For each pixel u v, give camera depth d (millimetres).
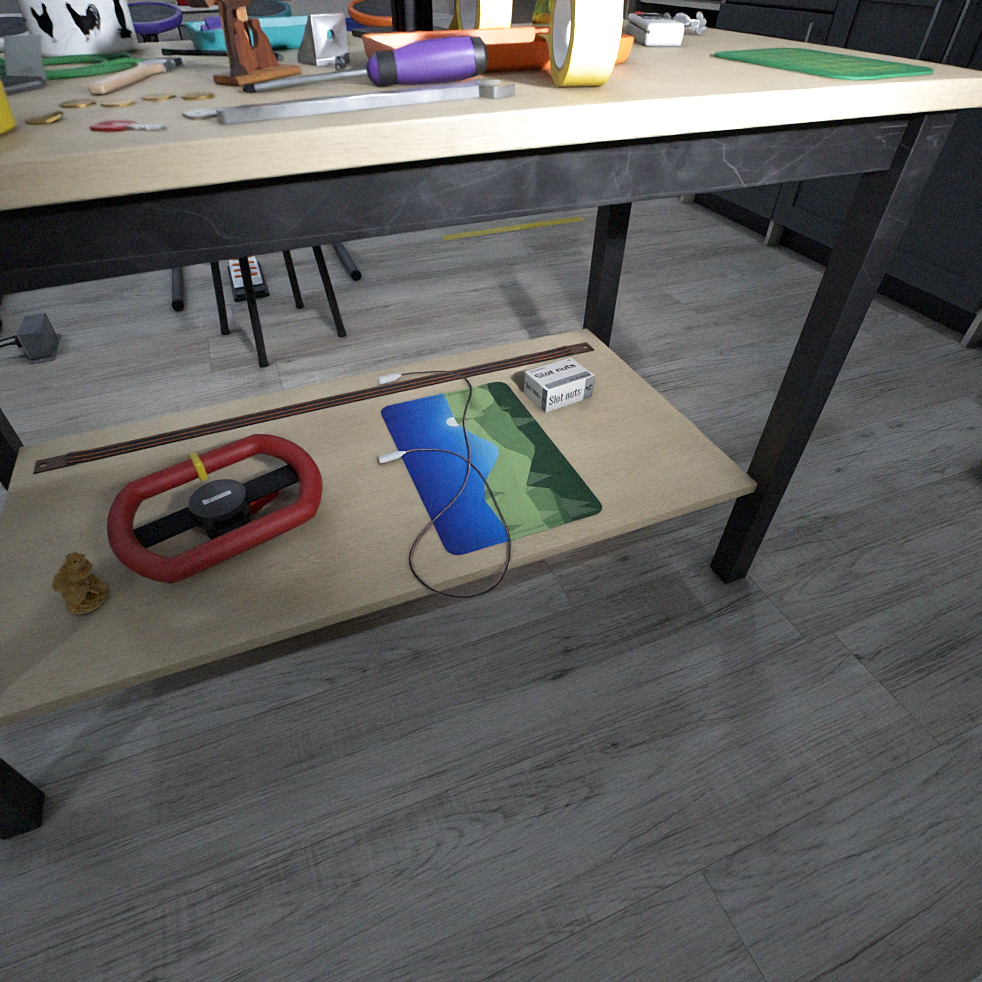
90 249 396
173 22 1582
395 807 775
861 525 1143
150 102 445
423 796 785
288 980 643
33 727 853
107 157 340
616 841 744
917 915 683
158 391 1496
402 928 678
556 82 479
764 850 734
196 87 492
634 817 764
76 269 400
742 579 1048
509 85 440
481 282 1955
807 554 1090
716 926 677
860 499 1197
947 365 1577
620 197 517
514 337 1683
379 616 995
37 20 620
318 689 898
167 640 704
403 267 2050
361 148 387
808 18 1805
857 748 827
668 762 816
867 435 1352
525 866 724
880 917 682
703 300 1858
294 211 429
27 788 748
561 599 1019
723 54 610
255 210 419
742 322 1752
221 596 752
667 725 855
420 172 444
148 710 873
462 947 665
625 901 696
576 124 428
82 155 336
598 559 1084
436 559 796
